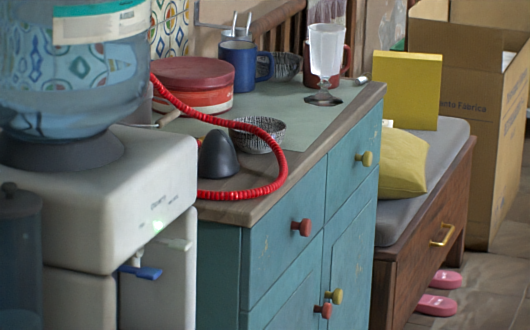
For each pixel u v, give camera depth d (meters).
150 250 2.019
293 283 2.372
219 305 2.163
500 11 4.402
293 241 2.334
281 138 2.348
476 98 3.910
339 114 2.599
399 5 4.889
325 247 2.547
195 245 2.006
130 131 1.962
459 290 3.780
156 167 1.832
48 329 1.779
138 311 2.060
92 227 1.705
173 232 1.996
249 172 2.261
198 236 2.138
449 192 3.563
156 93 2.545
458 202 3.725
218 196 2.122
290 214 2.294
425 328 3.542
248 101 2.656
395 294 3.072
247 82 2.704
